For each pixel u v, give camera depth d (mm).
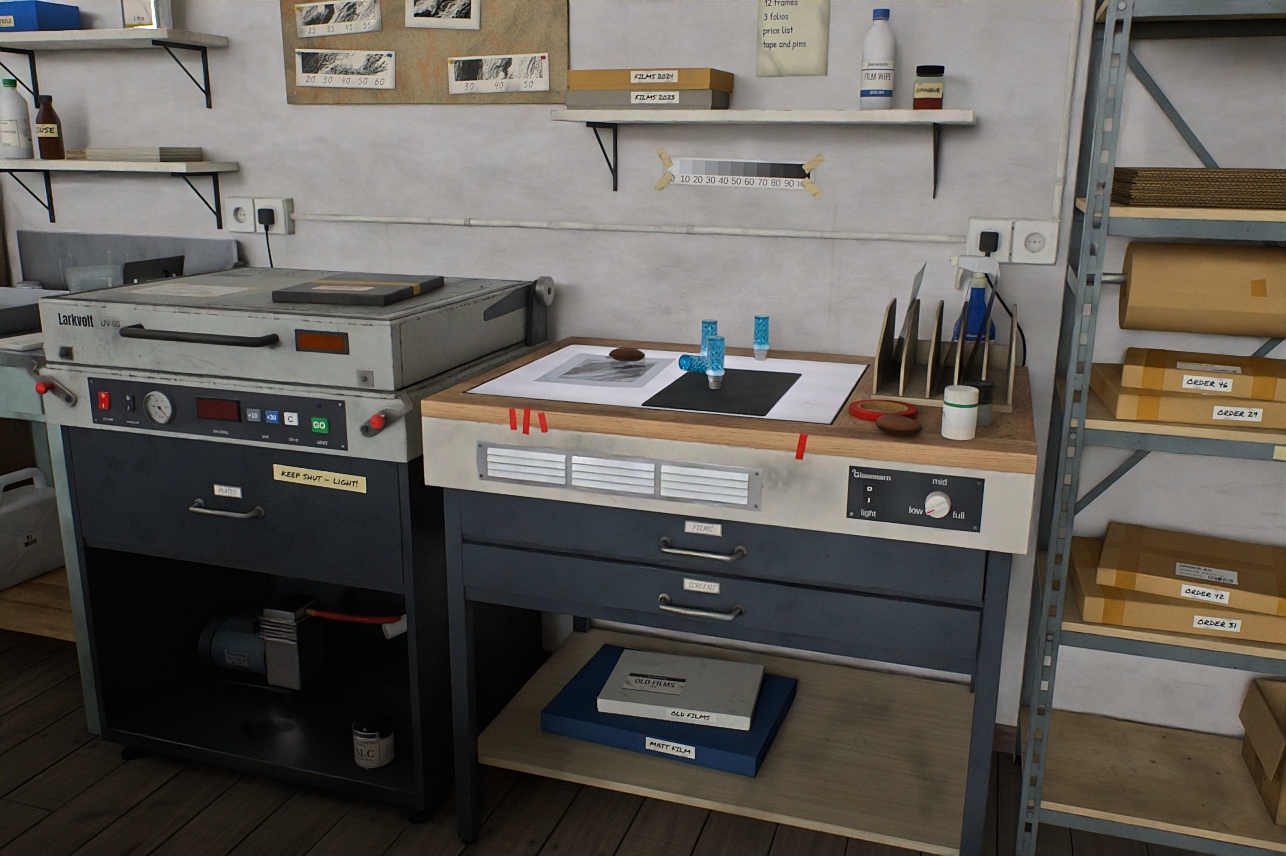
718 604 1787
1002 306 2220
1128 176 1807
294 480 2018
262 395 1967
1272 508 2153
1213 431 1785
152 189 2804
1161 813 1995
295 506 2032
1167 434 1808
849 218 2273
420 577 2013
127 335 1965
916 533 1631
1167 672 2294
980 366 2102
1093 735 2259
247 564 2115
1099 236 1764
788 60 2232
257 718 2377
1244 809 2010
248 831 2123
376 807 2204
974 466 1580
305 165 2647
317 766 2197
